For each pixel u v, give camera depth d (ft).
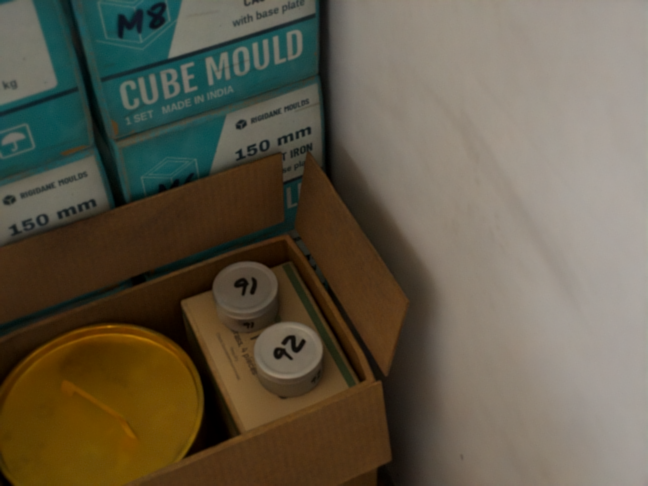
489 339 2.854
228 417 3.348
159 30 2.869
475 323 2.908
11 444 3.261
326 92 3.412
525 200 2.366
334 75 3.280
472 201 2.638
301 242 3.834
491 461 3.182
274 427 3.109
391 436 4.163
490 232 2.603
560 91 2.064
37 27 2.692
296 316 3.497
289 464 3.218
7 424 3.308
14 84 2.778
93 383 3.400
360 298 3.268
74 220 3.241
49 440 3.266
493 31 2.231
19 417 3.323
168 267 3.588
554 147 2.162
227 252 3.686
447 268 2.959
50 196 3.127
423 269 3.145
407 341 3.538
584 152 2.060
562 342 2.445
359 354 3.304
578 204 2.153
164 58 2.944
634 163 1.914
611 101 1.913
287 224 3.713
